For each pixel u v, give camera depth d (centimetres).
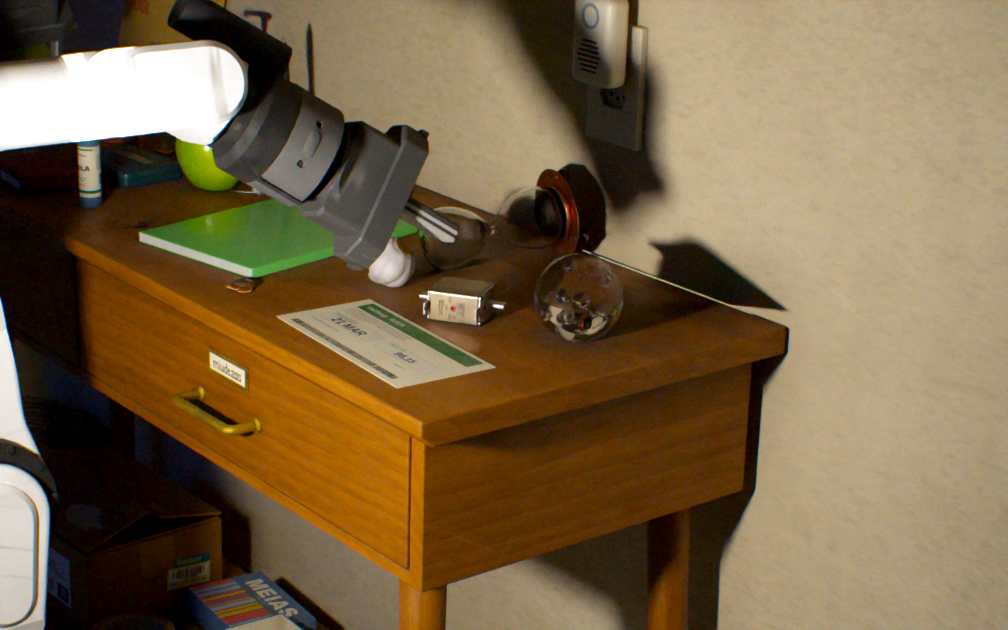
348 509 180.6
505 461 176.1
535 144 215.2
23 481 187.9
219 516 284.4
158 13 267.8
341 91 241.8
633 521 188.2
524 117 215.8
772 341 189.6
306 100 163.2
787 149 186.8
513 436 175.8
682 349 183.8
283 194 164.1
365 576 257.2
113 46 283.8
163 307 200.7
